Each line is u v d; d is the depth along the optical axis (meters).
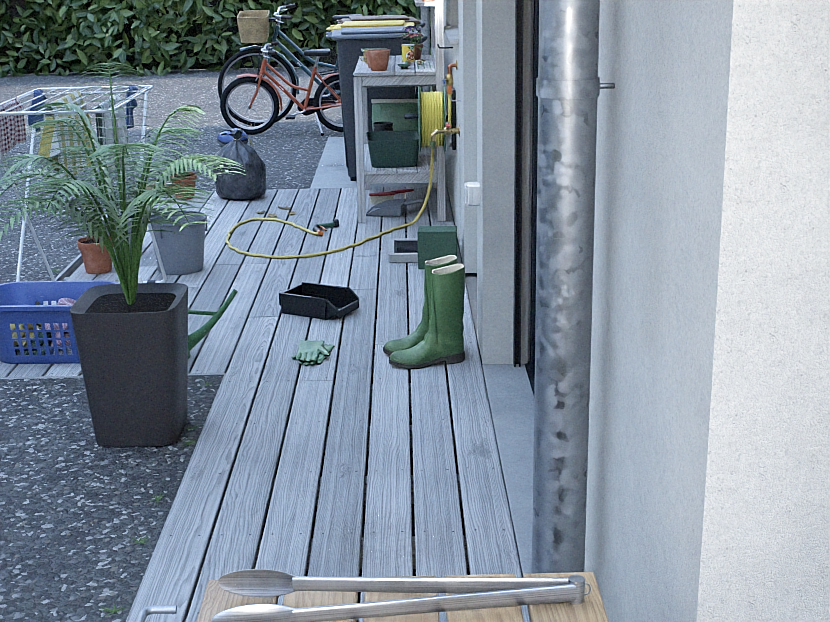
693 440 1.196
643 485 1.458
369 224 6.824
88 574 3.084
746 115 1.045
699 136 1.146
